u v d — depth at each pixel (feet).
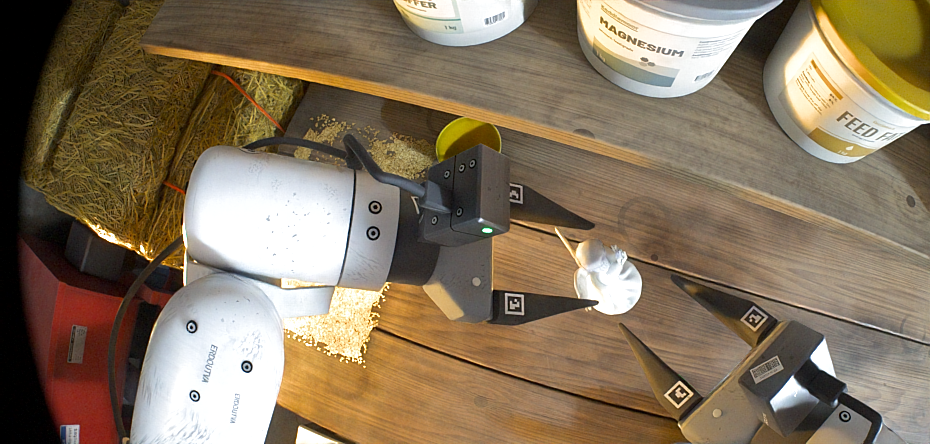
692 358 2.364
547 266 2.462
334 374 2.289
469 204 0.753
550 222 1.237
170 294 3.290
